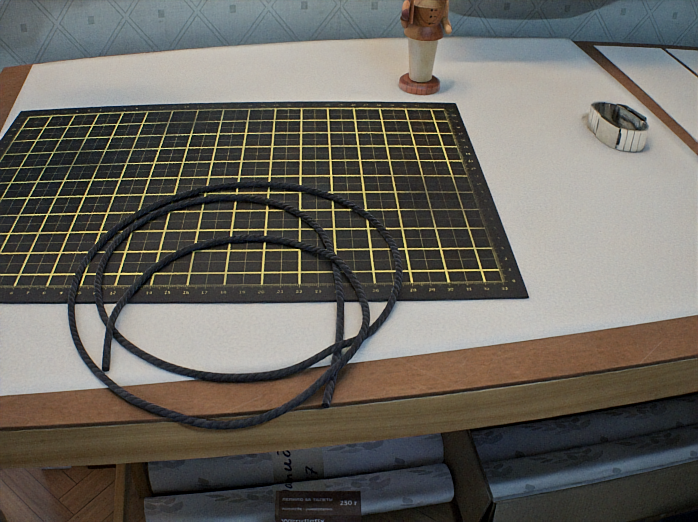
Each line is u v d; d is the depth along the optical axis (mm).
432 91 747
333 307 480
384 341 456
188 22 854
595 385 452
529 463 1264
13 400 399
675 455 1299
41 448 398
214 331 457
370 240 536
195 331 456
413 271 509
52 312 462
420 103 725
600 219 577
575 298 497
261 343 450
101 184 584
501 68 818
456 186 601
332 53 830
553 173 631
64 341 441
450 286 498
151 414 400
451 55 842
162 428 404
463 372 438
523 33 943
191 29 861
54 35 826
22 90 740
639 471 1256
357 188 592
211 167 610
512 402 445
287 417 416
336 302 484
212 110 697
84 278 487
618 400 467
